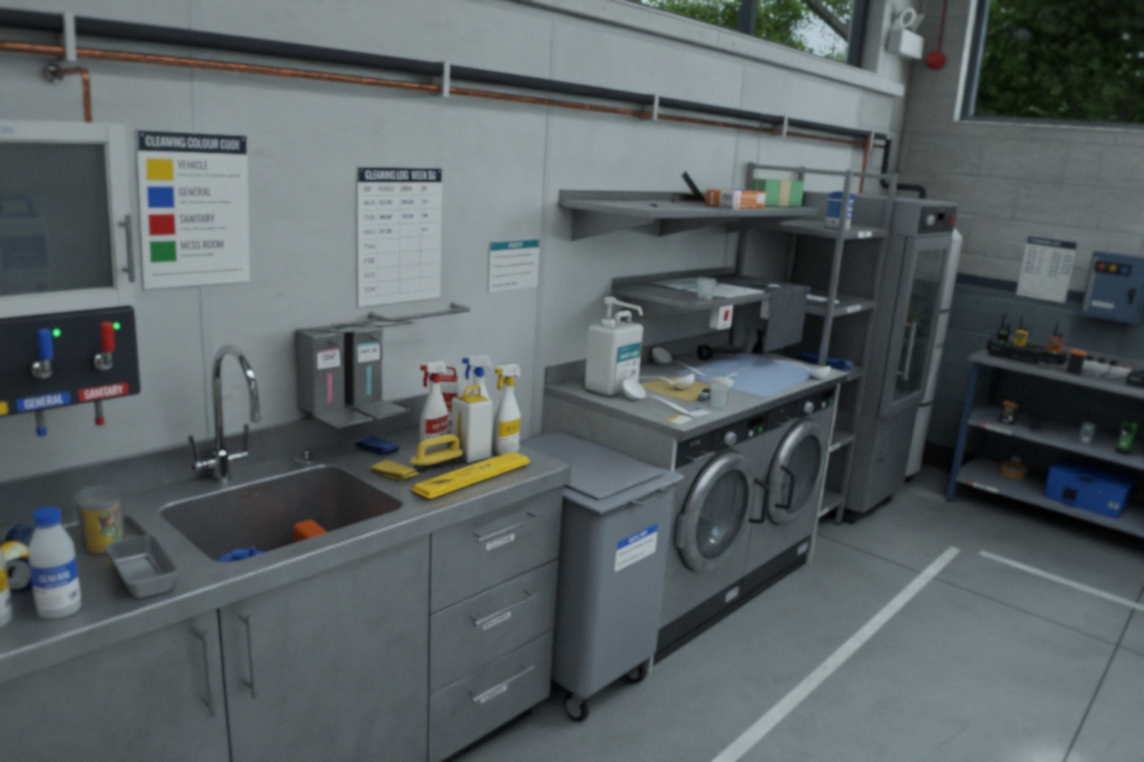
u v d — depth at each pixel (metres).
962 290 4.853
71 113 1.713
